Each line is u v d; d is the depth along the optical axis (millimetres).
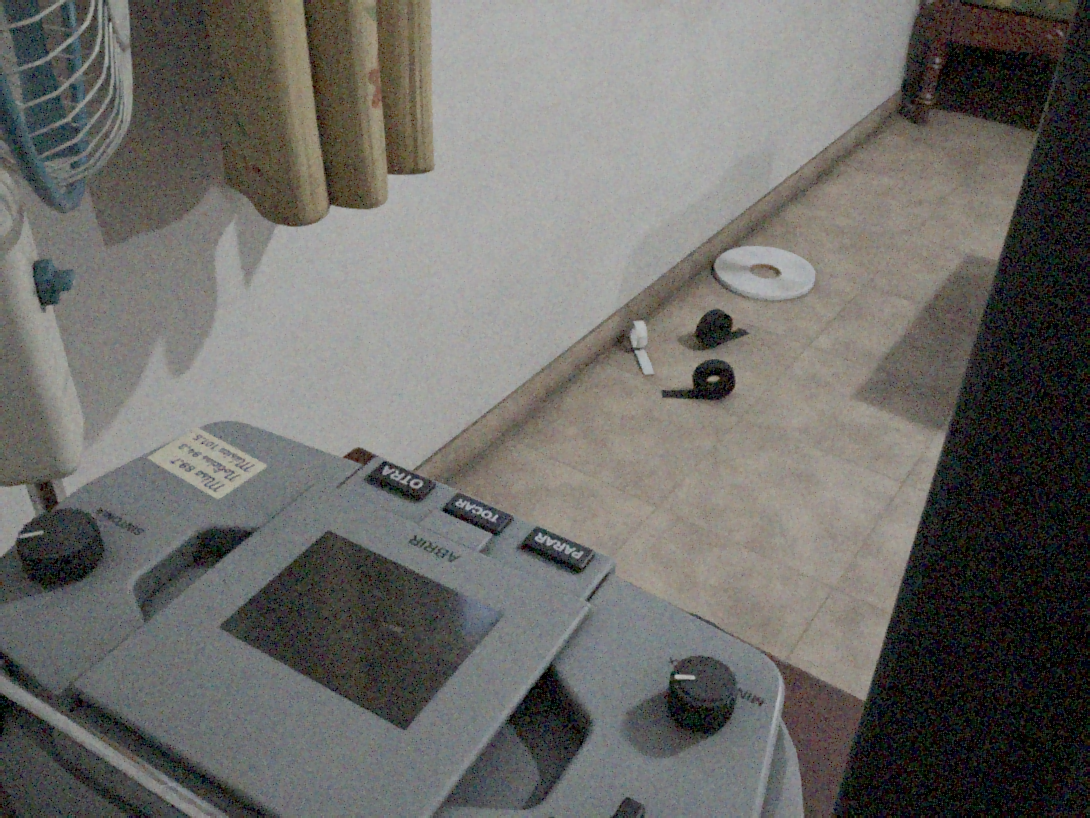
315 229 1303
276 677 393
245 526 468
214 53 959
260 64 893
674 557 1638
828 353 2119
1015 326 135
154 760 370
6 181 650
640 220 2043
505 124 1557
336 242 1344
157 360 1170
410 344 1558
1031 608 154
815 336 2169
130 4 989
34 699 372
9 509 1079
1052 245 128
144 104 1040
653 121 1941
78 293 1055
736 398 1985
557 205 1764
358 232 1372
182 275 1156
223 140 1015
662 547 1655
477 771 388
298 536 454
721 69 2101
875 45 2842
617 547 1653
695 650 417
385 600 425
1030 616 154
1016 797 172
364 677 394
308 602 423
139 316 1128
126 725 377
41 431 709
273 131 929
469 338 1686
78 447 740
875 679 180
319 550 447
